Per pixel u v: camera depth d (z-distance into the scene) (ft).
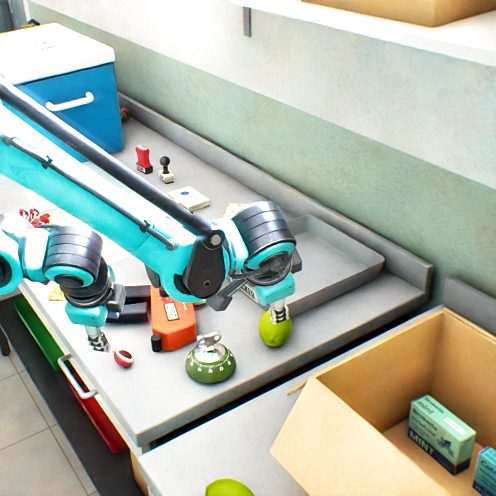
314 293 4.134
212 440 3.376
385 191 4.421
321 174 4.957
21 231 2.783
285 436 2.835
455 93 3.694
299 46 4.717
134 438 3.497
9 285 2.785
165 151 6.549
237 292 4.442
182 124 6.638
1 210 5.768
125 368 3.896
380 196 4.478
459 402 3.211
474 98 3.598
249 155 5.740
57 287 4.645
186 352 3.970
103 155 1.973
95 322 3.056
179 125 6.576
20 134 1.996
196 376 3.716
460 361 3.117
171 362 3.905
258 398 3.598
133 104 7.270
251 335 4.051
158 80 6.789
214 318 4.225
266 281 2.836
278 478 3.144
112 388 3.762
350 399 3.026
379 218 4.556
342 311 4.173
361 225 4.662
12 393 8.063
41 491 6.791
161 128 6.851
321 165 4.923
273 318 3.235
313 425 2.741
